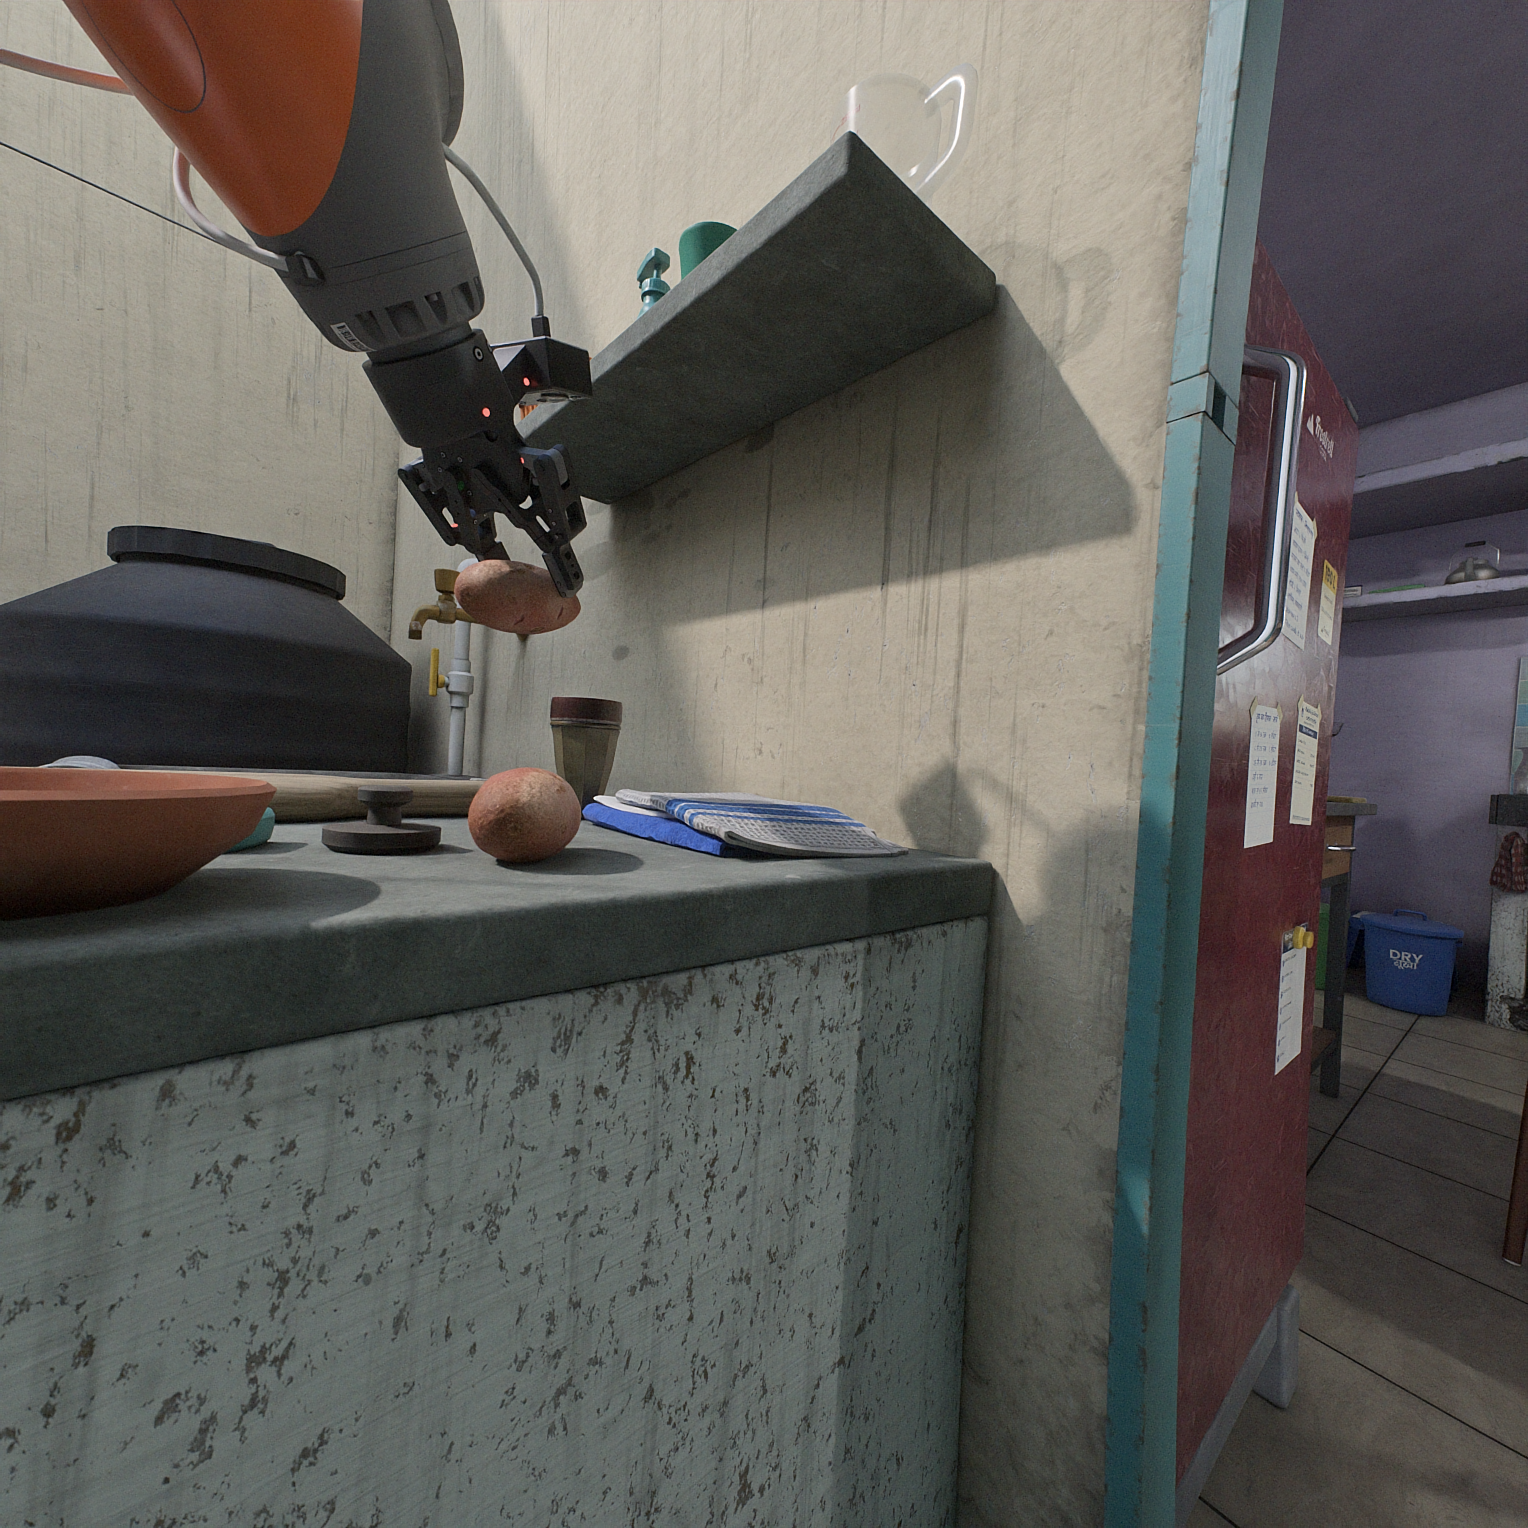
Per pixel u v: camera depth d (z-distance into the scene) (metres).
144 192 1.621
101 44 0.311
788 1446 0.395
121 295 1.601
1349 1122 1.741
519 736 1.219
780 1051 0.375
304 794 0.490
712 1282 0.352
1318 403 0.791
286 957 0.226
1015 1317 0.490
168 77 0.307
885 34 0.628
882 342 0.573
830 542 0.657
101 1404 0.205
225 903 0.251
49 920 0.221
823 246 0.472
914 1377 0.474
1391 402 3.234
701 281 0.531
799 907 0.379
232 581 1.296
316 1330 0.238
